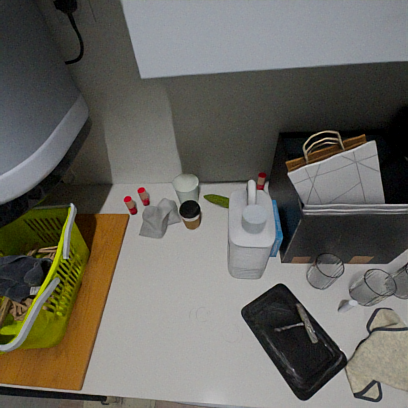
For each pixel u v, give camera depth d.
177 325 0.611
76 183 0.980
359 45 0.260
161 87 0.646
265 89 0.634
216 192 0.888
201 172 0.891
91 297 0.657
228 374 0.535
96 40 0.564
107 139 0.794
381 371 0.500
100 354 0.584
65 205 0.624
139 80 0.634
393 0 0.228
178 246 0.758
